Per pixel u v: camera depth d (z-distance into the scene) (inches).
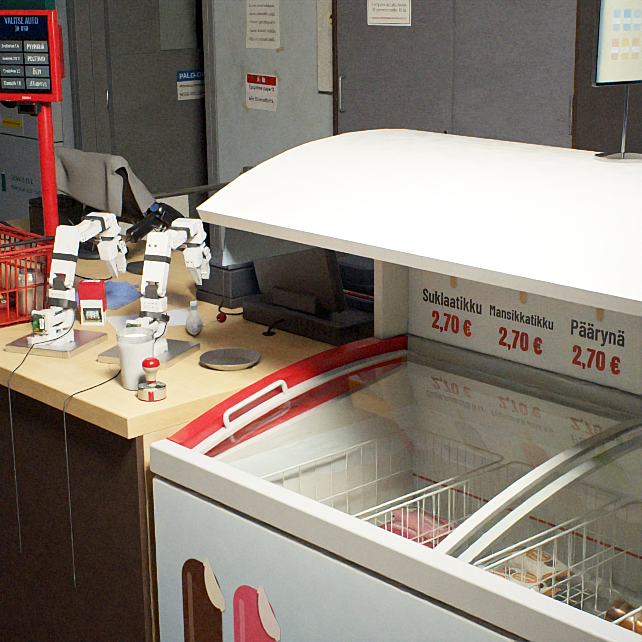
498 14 173.49
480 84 177.80
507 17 172.52
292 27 221.93
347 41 193.40
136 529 110.12
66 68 273.31
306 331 127.56
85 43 269.48
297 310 129.11
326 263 123.58
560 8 166.29
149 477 109.27
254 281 139.46
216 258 139.18
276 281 130.53
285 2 222.06
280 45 224.88
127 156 278.68
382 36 188.18
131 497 109.78
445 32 179.63
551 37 168.07
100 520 114.06
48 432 117.82
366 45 190.77
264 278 131.79
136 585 111.72
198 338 128.24
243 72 233.01
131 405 109.59
